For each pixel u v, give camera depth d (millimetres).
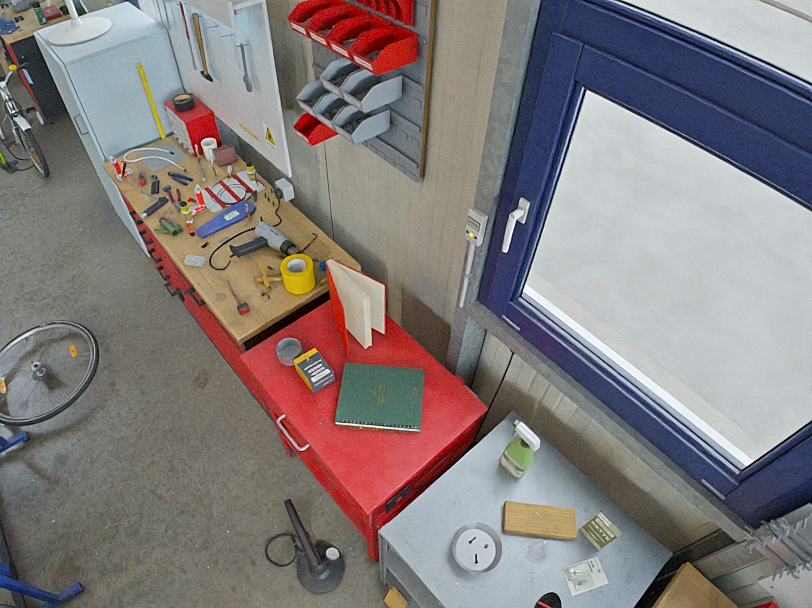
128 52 2367
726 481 1190
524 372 1887
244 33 1827
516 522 1477
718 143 814
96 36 2355
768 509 1144
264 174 2877
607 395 1384
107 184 3030
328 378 1726
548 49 989
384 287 1685
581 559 1439
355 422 1646
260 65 1864
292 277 1953
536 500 1550
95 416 2566
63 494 2296
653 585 1619
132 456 2441
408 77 1476
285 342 1827
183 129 2519
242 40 1869
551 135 1080
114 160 2378
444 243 1852
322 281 2050
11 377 2685
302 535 1644
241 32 1841
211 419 2591
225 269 2103
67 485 2325
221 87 2270
